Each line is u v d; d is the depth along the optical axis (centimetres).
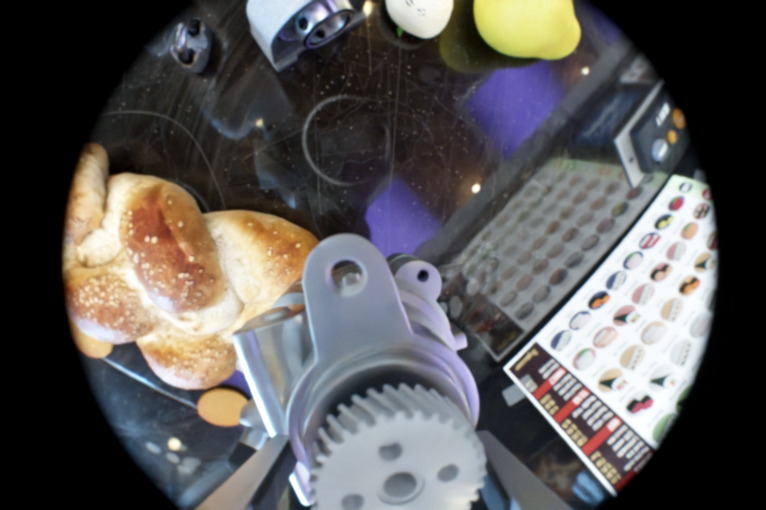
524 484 6.1
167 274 13.4
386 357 7.5
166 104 16.3
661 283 25.8
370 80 19.2
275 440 8.3
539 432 27.2
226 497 5.5
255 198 20.1
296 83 18.1
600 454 21.3
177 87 16.1
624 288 28.6
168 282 13.5
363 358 7.7
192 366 16.4
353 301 7.6
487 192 24.9
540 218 27.5
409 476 6.6
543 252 29.3
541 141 24.4
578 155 26.0
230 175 19.1
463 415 7.1
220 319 17.1
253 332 8.6
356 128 20.2
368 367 7.3
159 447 25.9
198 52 13.8
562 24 15.3
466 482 6.2
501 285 29.4
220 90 17.0
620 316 27.3
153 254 13.1
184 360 16.3
